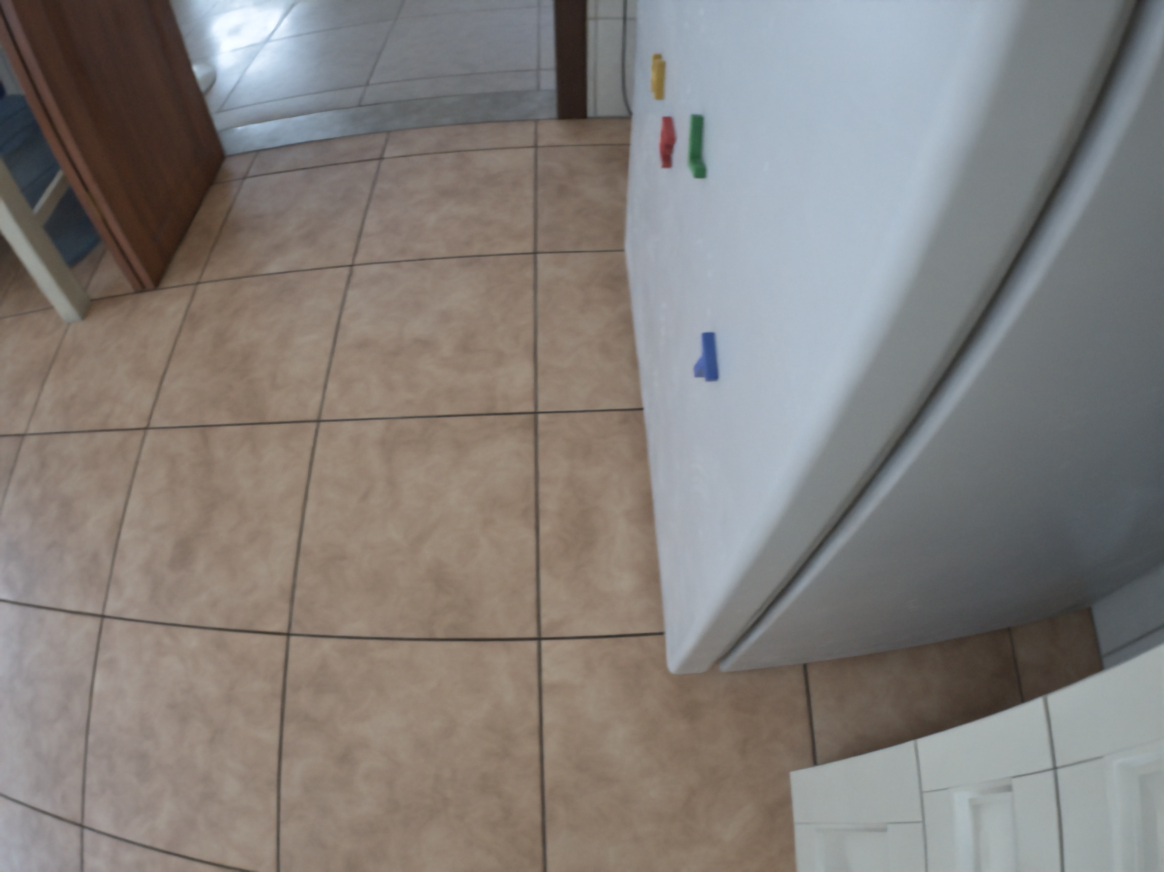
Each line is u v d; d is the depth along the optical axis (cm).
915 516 38.0
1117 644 71.5
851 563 44.5
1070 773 21.5
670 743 74.9
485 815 70.4
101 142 91.4
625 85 133.6
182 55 111.0
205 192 131.3
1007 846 25.6
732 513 44.2
